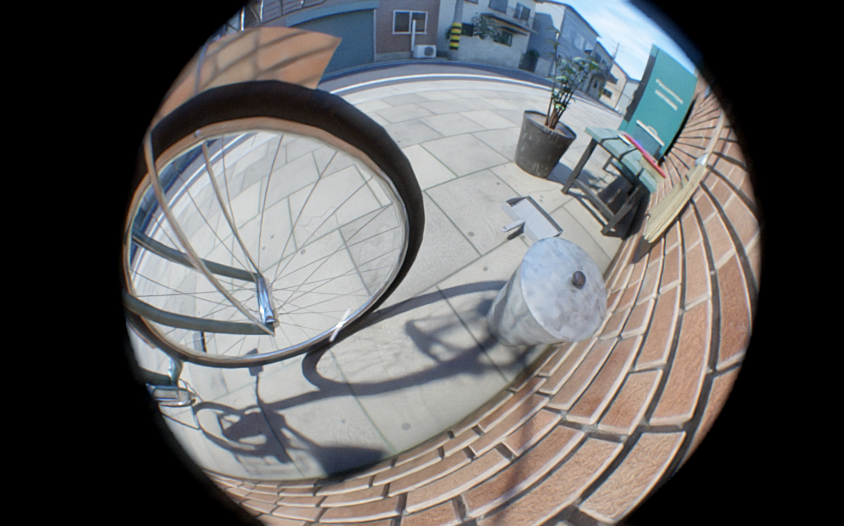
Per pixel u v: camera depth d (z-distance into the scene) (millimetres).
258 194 814
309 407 402
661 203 354
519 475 129
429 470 237
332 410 414
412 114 1329
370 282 631
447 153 1031
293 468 249
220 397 290
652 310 228
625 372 178
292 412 377
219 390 305
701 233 151
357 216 761
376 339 543
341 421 400
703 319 73
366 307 505
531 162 933
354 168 921
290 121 106
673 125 605
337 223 738
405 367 511
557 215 865
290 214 749
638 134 922
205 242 622
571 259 356
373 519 90
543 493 76
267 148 1100
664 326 157
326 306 574
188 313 404
